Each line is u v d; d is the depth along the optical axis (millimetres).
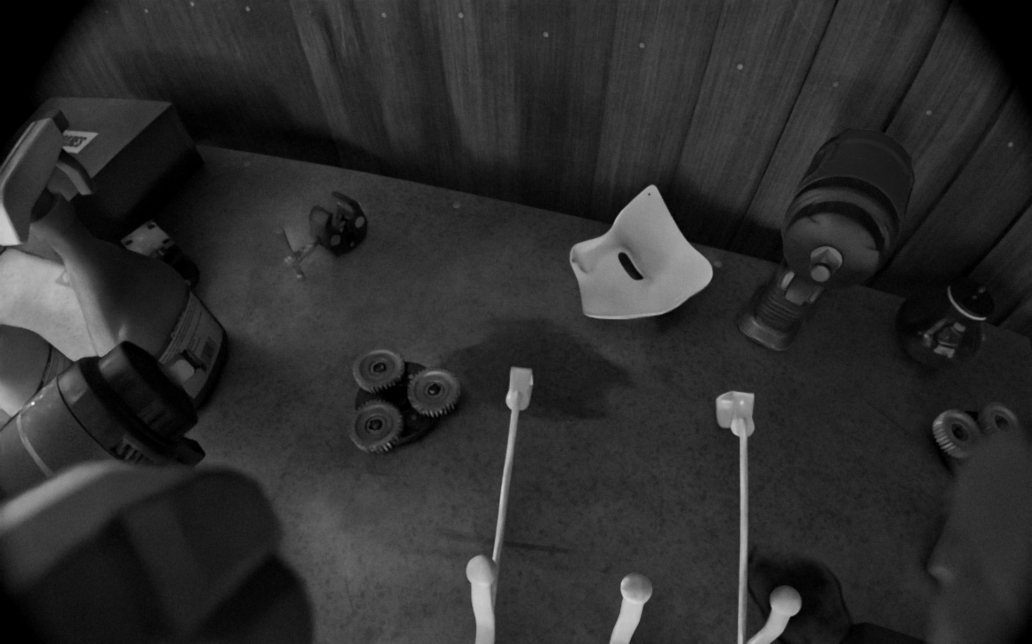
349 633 367
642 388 477
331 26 572
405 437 435
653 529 408
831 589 380
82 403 230
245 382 481
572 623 372
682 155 580
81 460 227
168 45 652
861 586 380
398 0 523
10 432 221
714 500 420
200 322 450
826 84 459
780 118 512
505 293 538
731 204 622
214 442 448
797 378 482
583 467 436
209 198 625
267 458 440
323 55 608
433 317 521
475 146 666
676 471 434
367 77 626
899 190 321
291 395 474
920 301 466
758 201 598
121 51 678
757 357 495
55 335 513
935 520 406
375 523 411
